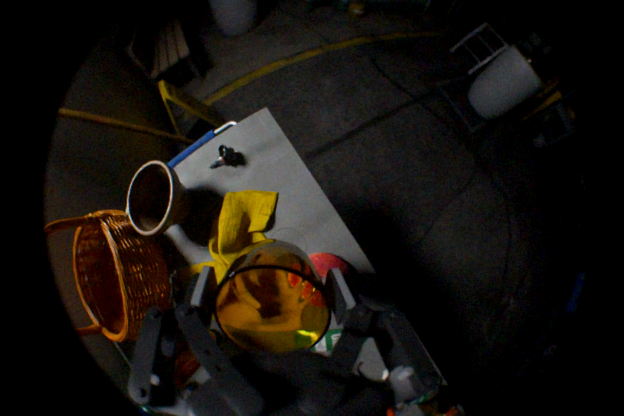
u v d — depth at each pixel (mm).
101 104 370
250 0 1060
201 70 1336
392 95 1410
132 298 157
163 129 1075
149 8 959
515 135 1554
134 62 638
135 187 220
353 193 1247
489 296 1201
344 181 1255
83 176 262
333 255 301
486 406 883
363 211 1234
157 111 1043
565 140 2043
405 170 1304
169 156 1039
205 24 1485
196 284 98
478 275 1224
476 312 1170
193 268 291
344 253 319
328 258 293
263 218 309
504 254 1276
